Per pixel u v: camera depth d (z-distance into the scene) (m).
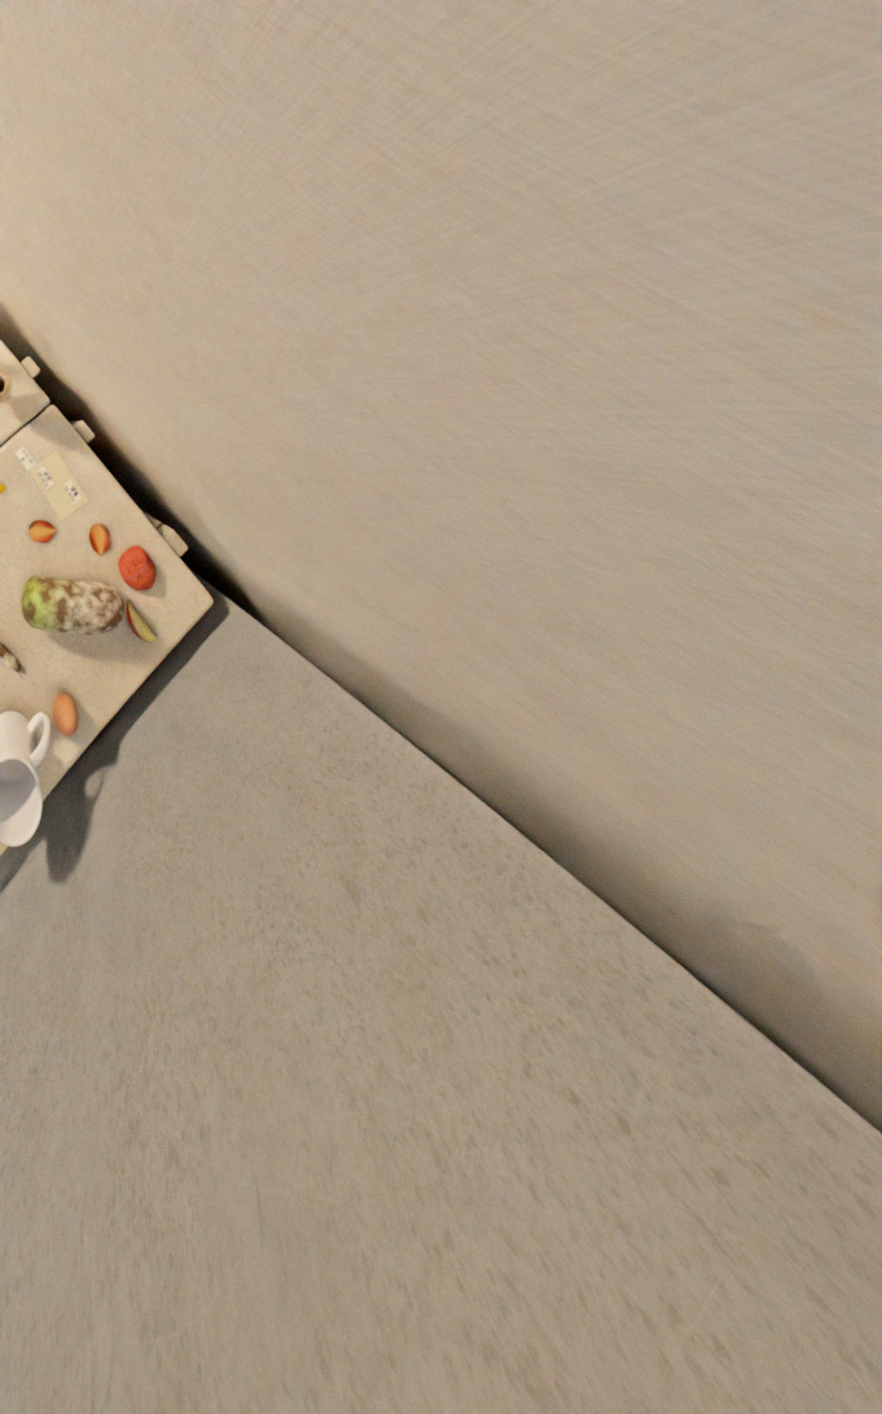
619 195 0.128
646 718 0.251
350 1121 0.335
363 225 0.182
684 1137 0.283
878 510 0.140
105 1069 0.428
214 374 0.367
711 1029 0.295
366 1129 0.330
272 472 0.397
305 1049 0.361
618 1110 0.294
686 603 0.192
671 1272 0.271
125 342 0.491
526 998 0.324
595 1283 0.277
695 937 0.368
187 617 0.679
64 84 0.284
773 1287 0.262
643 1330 0.269
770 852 0.256
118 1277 0.366
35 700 0.648
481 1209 0.299
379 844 0.402
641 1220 0.279
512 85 0.128
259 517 0.498
